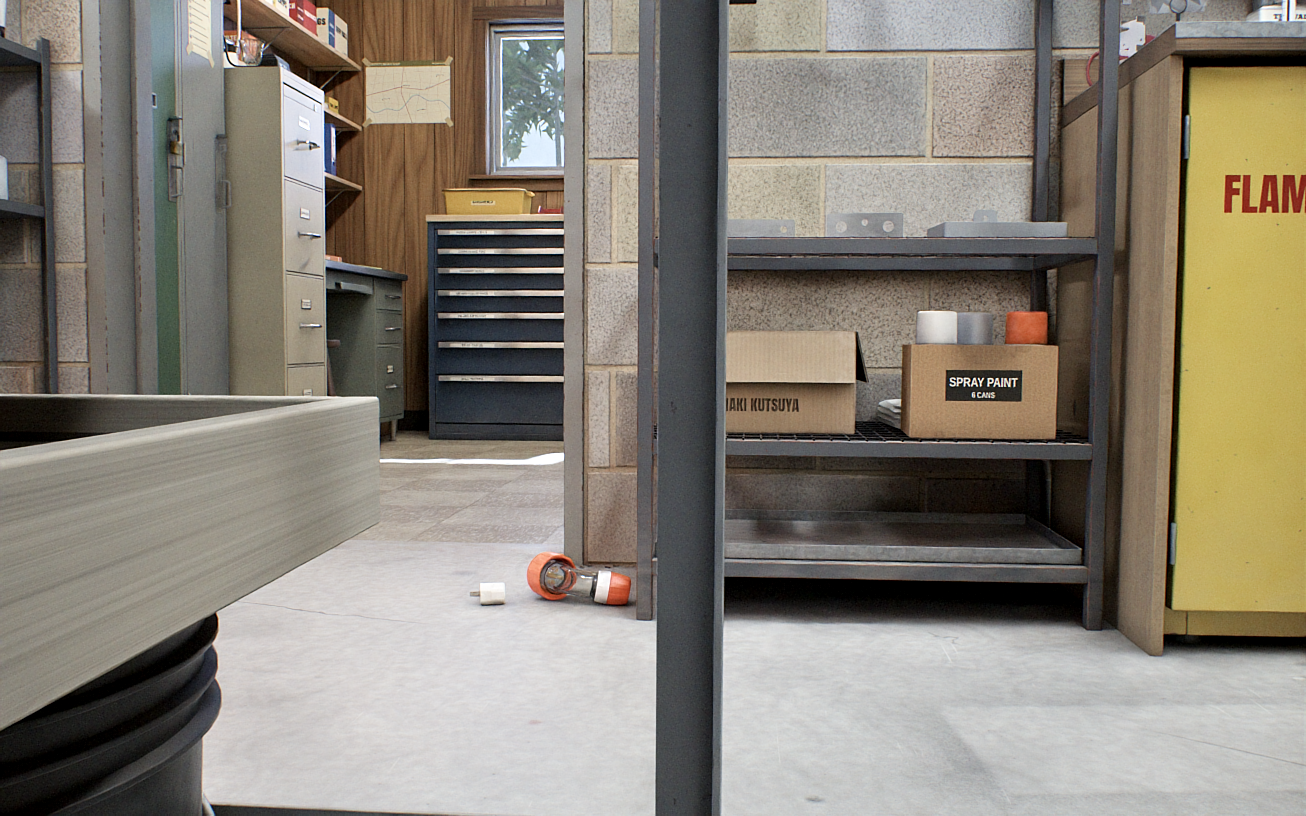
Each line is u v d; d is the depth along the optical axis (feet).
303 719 4.602
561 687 5.054
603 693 4.971
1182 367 5.520
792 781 3.980
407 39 18.825
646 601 6.260
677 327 1.975
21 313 7.994
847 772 4.065
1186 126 5.428
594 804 3.776
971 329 6.424
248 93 12.335
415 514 10.028
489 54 18.901
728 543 6.293
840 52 7.436
